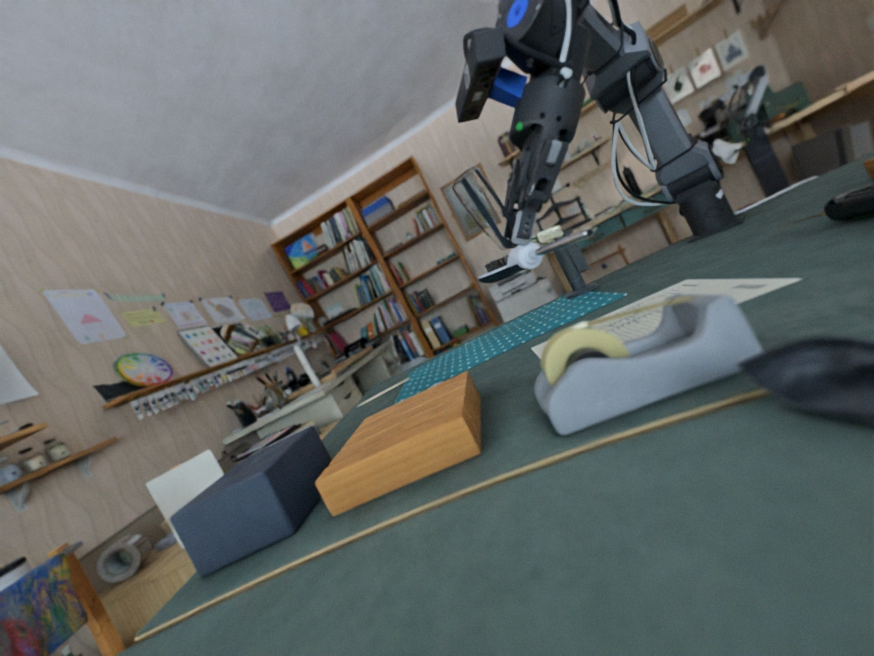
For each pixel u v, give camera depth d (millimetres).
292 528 372
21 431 1227
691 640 139
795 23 3037
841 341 195
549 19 361
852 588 137
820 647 127
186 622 332
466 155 3671
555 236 801
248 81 2237
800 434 199
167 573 1303
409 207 3687
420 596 212
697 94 3313
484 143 3628
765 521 165
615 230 2985
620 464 231
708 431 226
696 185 755
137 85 1981
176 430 2041
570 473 245
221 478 444
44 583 955
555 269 3603
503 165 3564
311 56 2286
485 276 525
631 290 630
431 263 3888
